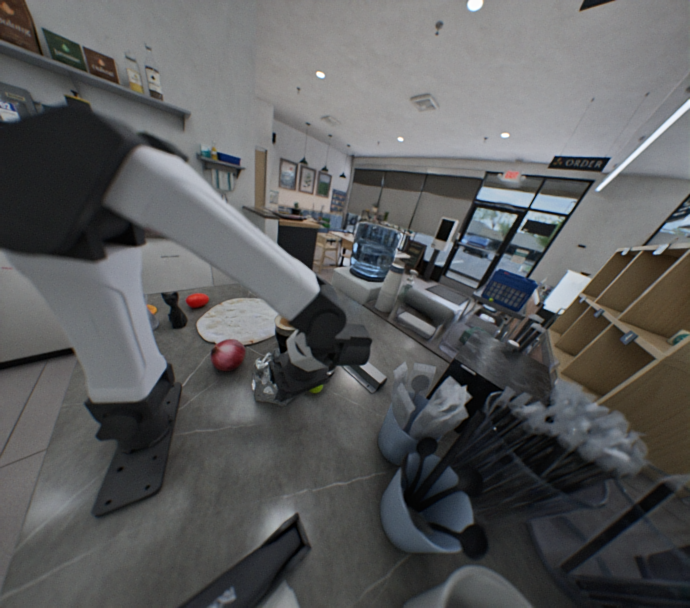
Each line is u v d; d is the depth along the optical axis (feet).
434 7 4.182
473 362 1.300
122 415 0.700
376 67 6.546
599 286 3.190
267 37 6.166
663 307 1.699
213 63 4.394
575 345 2.883
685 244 1.639
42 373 3.459
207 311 2.022
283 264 0.628
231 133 5.328
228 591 0.530
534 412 0.882
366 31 5.214
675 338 1.485
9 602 0.509
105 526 0.680
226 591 0.530
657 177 7.779
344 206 22.569
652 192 7.976
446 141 11.017
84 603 0.540
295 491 0.921
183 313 1.728
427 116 8.919
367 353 0.982
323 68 7.202
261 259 0.595
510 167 11.403
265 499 0.869
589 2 2.047
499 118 7.601
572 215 9.955
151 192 0.415
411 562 0.784
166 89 4.120
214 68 4.448
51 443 0.838
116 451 0.858
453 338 2.745
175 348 1.509
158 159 0.401
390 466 1.115
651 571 0.852
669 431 1.244
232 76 4.731
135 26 3.444
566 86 5.269
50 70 3.070
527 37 4.290
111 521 0.694
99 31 3.223
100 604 0.546
